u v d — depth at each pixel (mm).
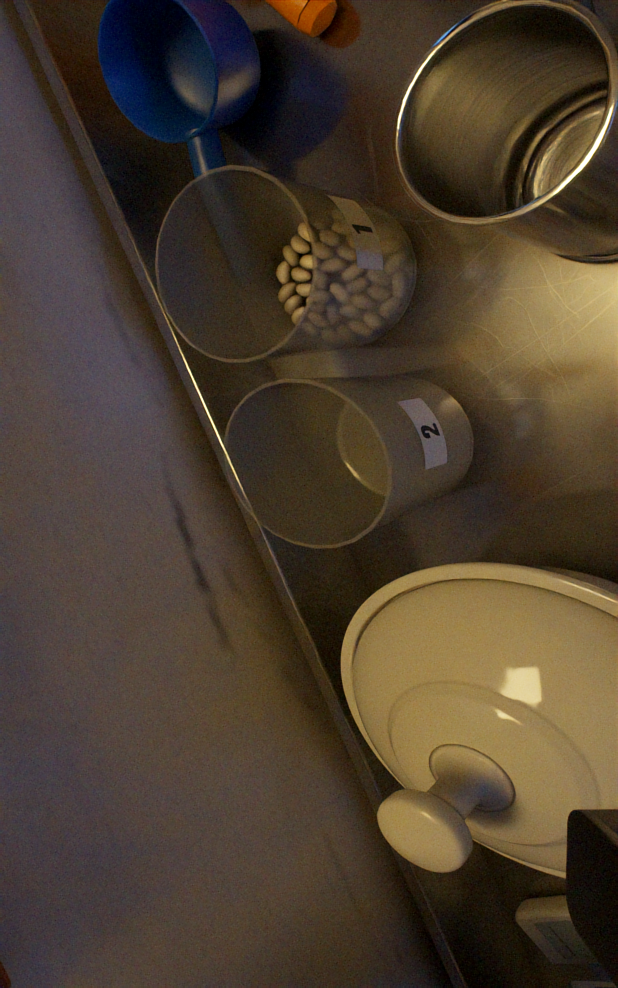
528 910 508
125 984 355
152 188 471
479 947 512
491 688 313
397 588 377
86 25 466
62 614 382
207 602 456
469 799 299
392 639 363
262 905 426
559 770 295
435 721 326
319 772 488
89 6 472
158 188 475
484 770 309
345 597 505
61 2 455
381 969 482
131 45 425
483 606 329
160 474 455
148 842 384
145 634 416
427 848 275
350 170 418
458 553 463
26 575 373
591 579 344
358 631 407
